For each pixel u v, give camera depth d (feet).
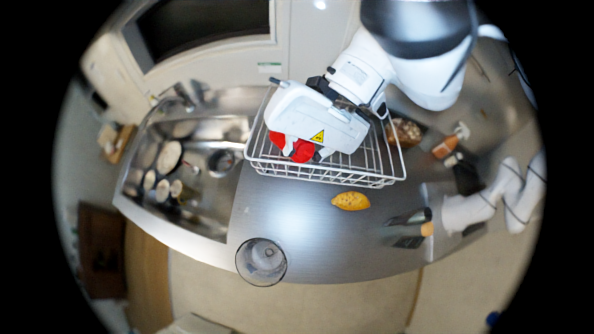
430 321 1.363
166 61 0.997
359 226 1.162
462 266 1.493
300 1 0.565
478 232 1.084
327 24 0.772
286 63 1.249
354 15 0.547
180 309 2.121
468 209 0.769
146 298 1.754
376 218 1.195
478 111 0.799
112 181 2.571
